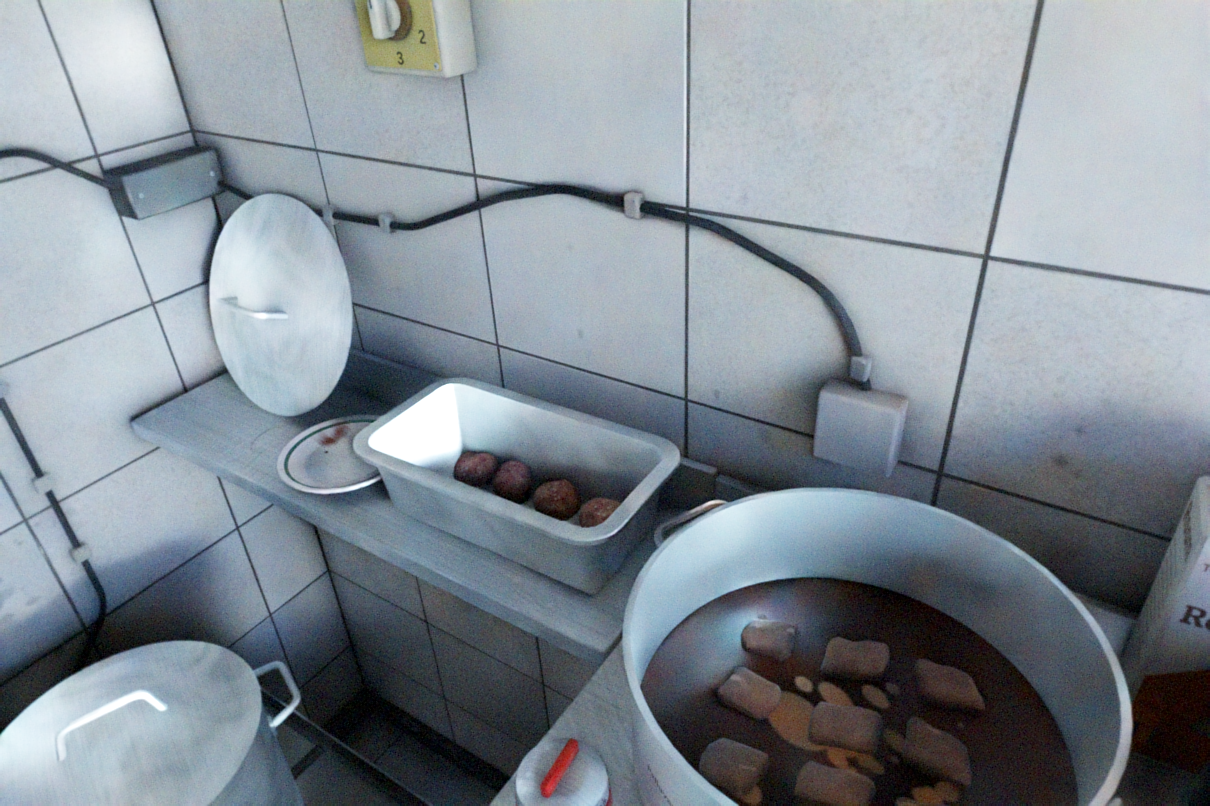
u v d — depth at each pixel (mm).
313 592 1503
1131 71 502
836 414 703
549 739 655
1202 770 484
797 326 718
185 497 1230
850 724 608
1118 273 559
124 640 1207
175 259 1121
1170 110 501
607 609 771
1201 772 483
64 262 1005
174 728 872
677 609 701
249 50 953
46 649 1113
